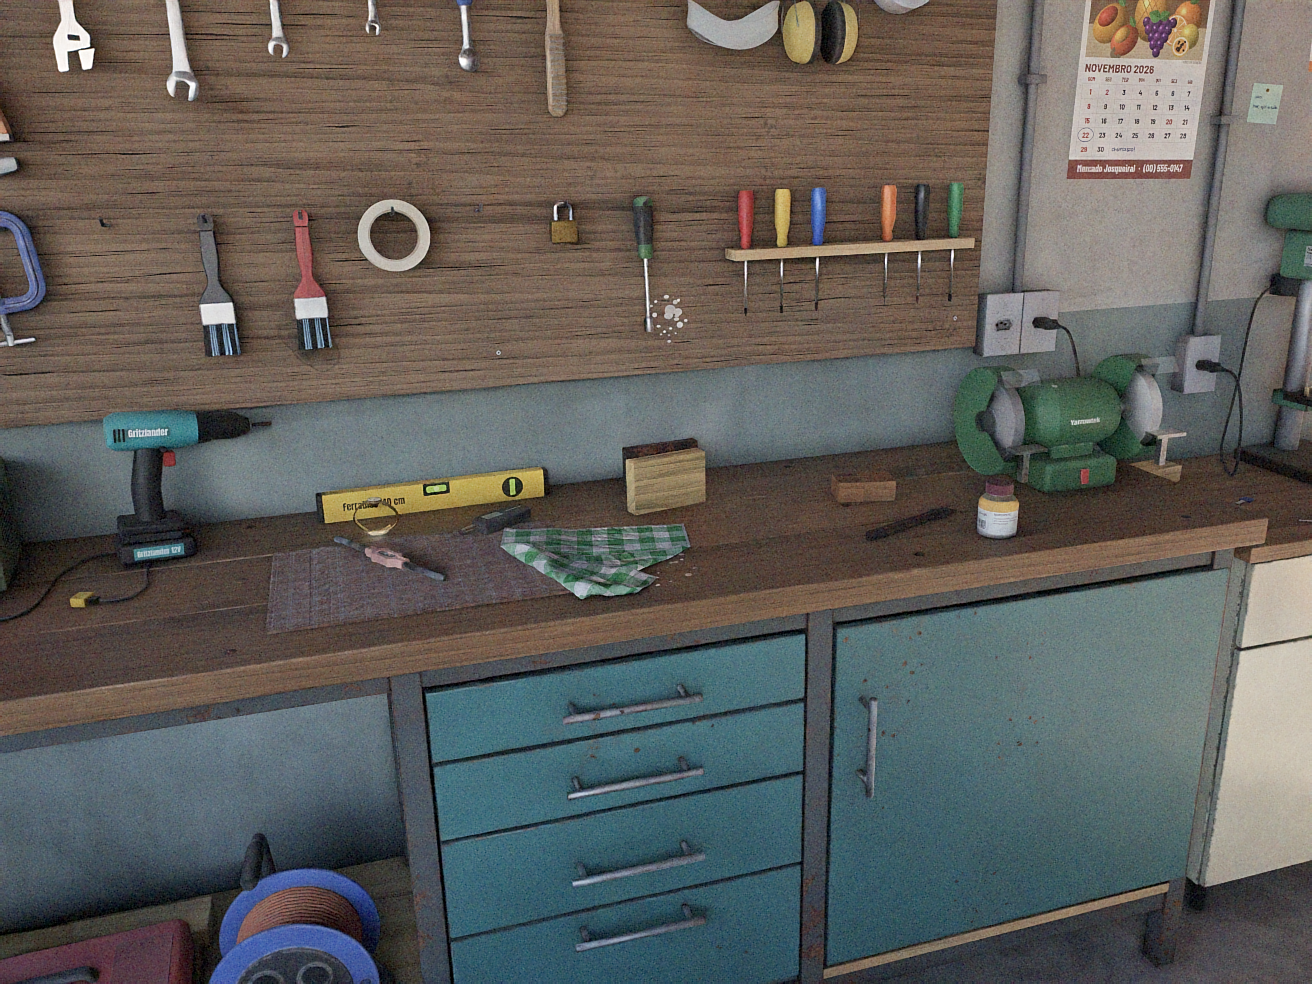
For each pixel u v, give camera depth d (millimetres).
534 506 1908
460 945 1582
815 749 1672
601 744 1555
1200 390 2364
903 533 1738
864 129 1976
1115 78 2133
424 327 1846
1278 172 2311
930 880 1818
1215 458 2441
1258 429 2498
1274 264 2377
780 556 1654
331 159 1729
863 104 1962
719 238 1954
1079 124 2139
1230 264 2343
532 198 1838
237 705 1389
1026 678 1753
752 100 1901
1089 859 1915
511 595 1522
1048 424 1879
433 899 1549
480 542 1728
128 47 1605
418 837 1514
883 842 1764
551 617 1460
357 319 1811
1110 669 1801
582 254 1890
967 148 2047
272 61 1666
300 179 1724
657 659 1543
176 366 1749
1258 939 2120
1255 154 2281
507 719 1500
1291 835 2170
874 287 2072
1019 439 1851
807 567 1609
